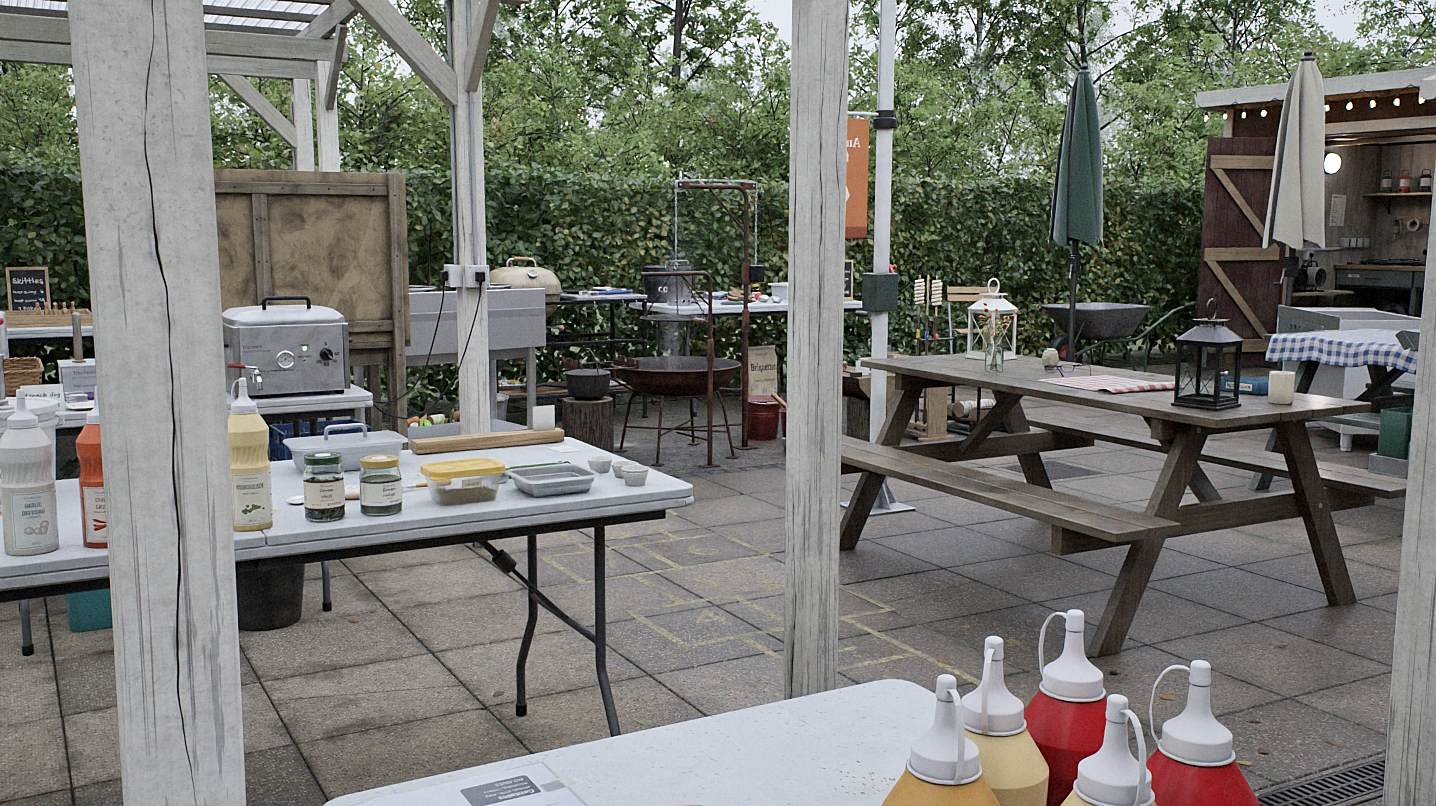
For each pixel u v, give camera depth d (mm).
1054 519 3852
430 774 3087
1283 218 8609
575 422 6505
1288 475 4561
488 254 8625
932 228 10371
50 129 19664
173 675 1135
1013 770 916
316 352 4207
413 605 4419
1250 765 3167
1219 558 5077
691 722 1512
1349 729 3398
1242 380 4327
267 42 6964
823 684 3011
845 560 5011
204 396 1116
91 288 1127
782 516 5744
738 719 1522
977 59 30561
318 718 3433
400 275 5811
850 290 9168
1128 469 6858
